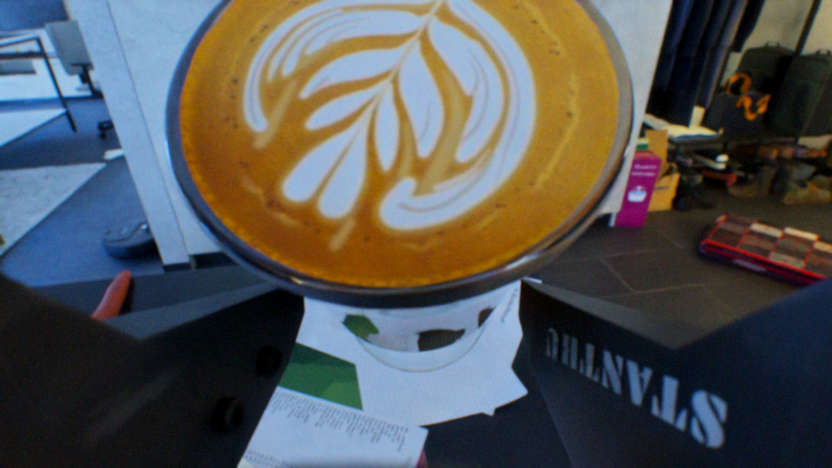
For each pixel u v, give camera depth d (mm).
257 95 74
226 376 75
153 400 58
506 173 66
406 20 79
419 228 63
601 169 65
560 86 72
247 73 76
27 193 3014
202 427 69
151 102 1763
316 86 74
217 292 550
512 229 63
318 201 66
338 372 432
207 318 69
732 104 2731
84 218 2692
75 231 2551
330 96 73
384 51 76
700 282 2038
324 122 71
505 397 400
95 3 1566
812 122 2666
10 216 2699
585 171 66
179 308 73
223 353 74
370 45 77
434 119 70
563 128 69
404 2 81
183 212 2016
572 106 70
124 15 1601
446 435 373
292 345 103
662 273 2104
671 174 2615
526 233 62
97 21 1594
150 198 1956
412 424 380
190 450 67
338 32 78
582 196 63
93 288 561
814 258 2038
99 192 3026
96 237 2485
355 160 68
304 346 464
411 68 75
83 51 4013
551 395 89
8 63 5505
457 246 62
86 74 3786
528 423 382
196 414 68
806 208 2664
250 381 83
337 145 69
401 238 63
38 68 5230
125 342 53
